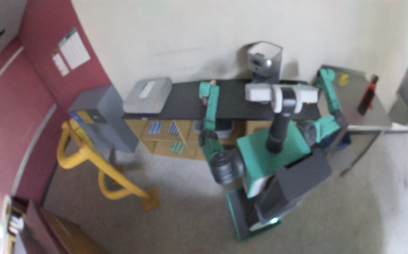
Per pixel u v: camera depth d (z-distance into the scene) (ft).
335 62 2.937
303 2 2.251
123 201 5.310
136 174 6.013
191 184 5.313
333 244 2.657
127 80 5.146
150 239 4.255
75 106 5.322
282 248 3.280
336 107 1.837
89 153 2.693
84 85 5.790
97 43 4.010
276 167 1.432
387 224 1.679
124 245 4.149
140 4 3.031
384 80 2.323
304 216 3.638
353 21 1.911
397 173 2.379
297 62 3.400
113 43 3.992
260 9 2.723
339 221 3.008
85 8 2.990
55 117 7.514
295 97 1.025
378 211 2.275
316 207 3.650
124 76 5.017
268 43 2.973
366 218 2.474
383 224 1.826
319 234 3.086
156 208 4.960
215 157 1.761
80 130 7.127
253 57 2.757
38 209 2.555
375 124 1.799
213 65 4.138
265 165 1.479
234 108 3.595
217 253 3.692
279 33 3.007
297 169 1.049
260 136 1.702
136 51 4.159
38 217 2.059
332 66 2.998
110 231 4.523
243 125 4.657
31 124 5.385
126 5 3.044
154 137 5.156
